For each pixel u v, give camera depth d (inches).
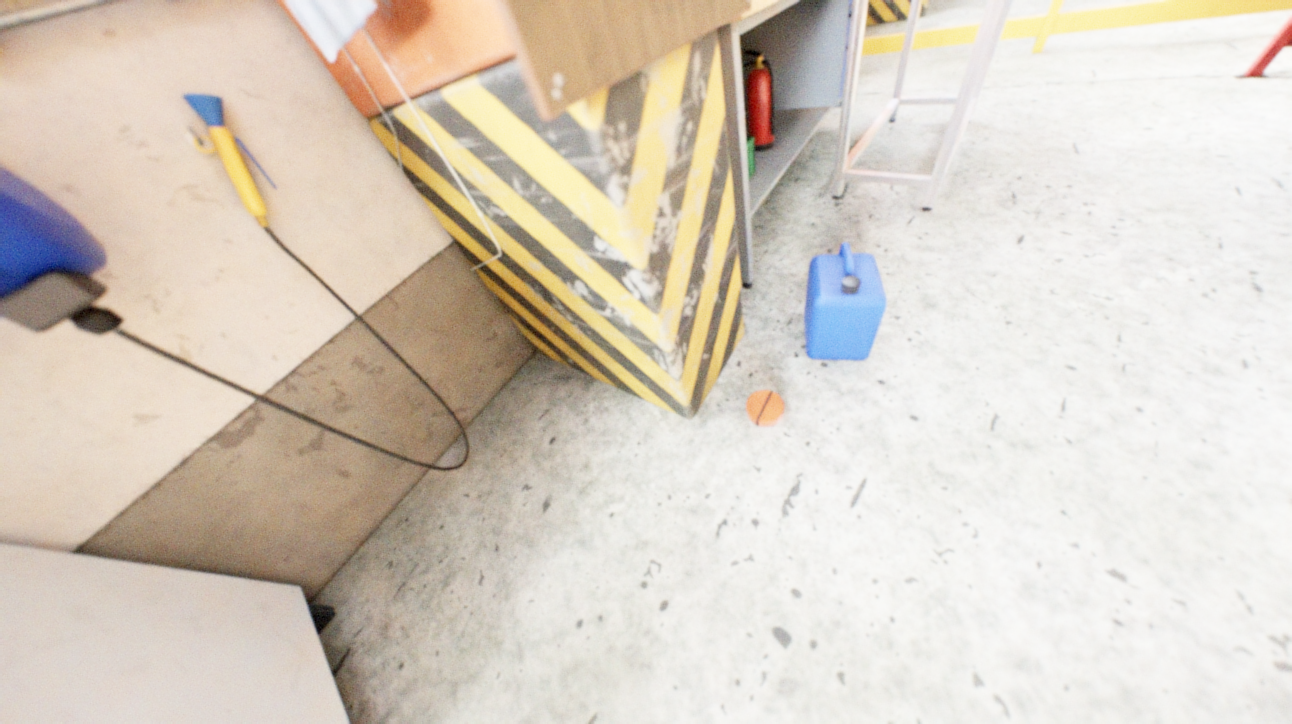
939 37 96.00
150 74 20.38
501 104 19.56
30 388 19.93
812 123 72.86
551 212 25.19
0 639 16.01
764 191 58.17
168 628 22.54
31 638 16.93
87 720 15.91
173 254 23.59
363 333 35.98
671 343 31.07
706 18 20.58
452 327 44.27
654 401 42.87
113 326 16.87
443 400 42.57
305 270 30.42
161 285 23.52
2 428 19.40
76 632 18.59
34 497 21.02
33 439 20.48
